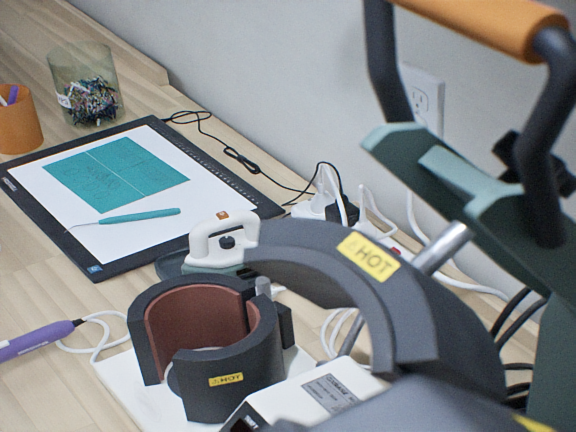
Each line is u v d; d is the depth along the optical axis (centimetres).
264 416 93.0
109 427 108.3
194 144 150.9
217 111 162.3
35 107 165.9
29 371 116.2
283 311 103.3
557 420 80.3
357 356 113.5
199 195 140.0
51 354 118.2
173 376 108.9
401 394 33.7
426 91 110.2
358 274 56.1
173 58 167.1
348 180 136.3
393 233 124.9
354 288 55.8
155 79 167.9
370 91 121.0
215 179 142.8
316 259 58.1
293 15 127.6
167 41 165.7
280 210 135.6
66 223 137.4
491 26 45.8
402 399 33.5
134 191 141.9
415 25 107.2
